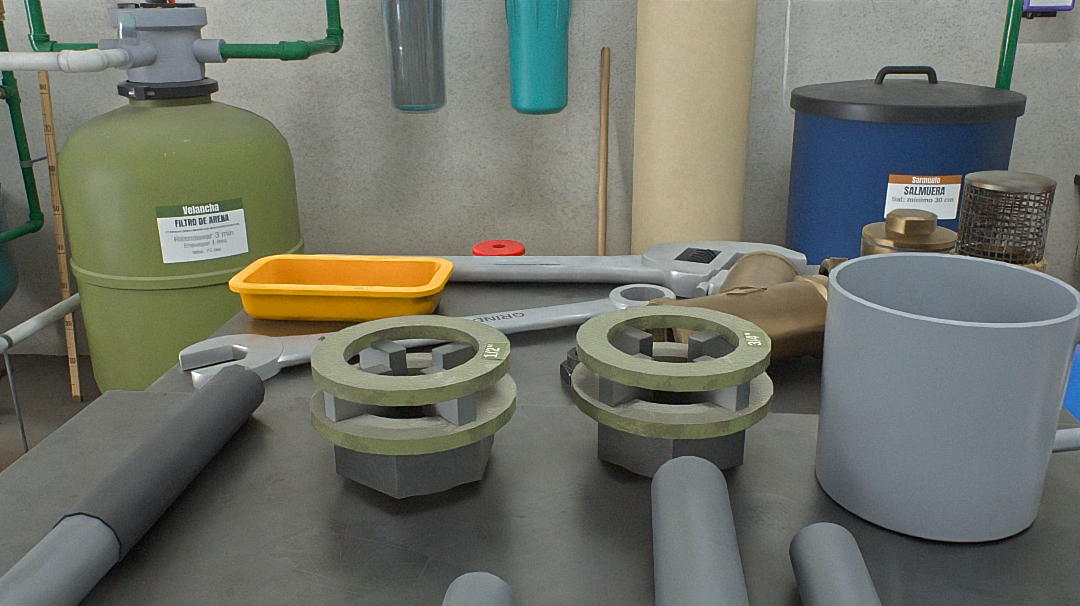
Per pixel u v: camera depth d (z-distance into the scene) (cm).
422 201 246.8
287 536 31.8
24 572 26.3
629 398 34.5
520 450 37.6
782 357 46.4
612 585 29.1
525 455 37.2
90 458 37.3
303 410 41.3
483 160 241.4
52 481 35.6
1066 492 34.2
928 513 30.9
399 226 249.8
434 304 55.1
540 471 35.9
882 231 50.1
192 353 48.2
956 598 28.4
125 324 195.1
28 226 232.9
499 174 242.3
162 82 194.6
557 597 28.5
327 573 29.8
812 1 220.8
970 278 35.3
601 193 234.6
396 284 59.0
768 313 45.2
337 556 30.7
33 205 235.3
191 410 36.1
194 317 195.0
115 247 189.3
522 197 243.7
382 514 33.1
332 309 54.2
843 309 31.5
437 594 28.7
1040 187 40.1
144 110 194.3
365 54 235.3
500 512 33.2
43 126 250.3
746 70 195.8
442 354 35.5
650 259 61.0
